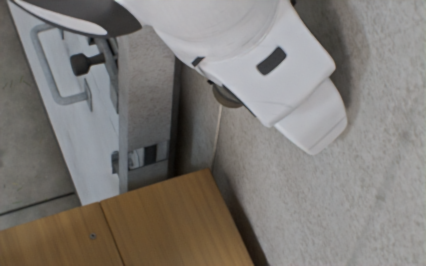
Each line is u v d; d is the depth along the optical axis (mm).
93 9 623
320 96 743
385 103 743
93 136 1689
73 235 1118
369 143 789
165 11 601
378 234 822
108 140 1565
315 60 696
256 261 1180
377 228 820
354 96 791
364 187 823
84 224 1126
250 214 1150
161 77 1125
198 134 1266
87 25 650
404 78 703
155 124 1198
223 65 696
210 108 1182
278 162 1008
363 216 841
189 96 1255
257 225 1136
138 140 1212
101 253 1109
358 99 786
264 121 698
